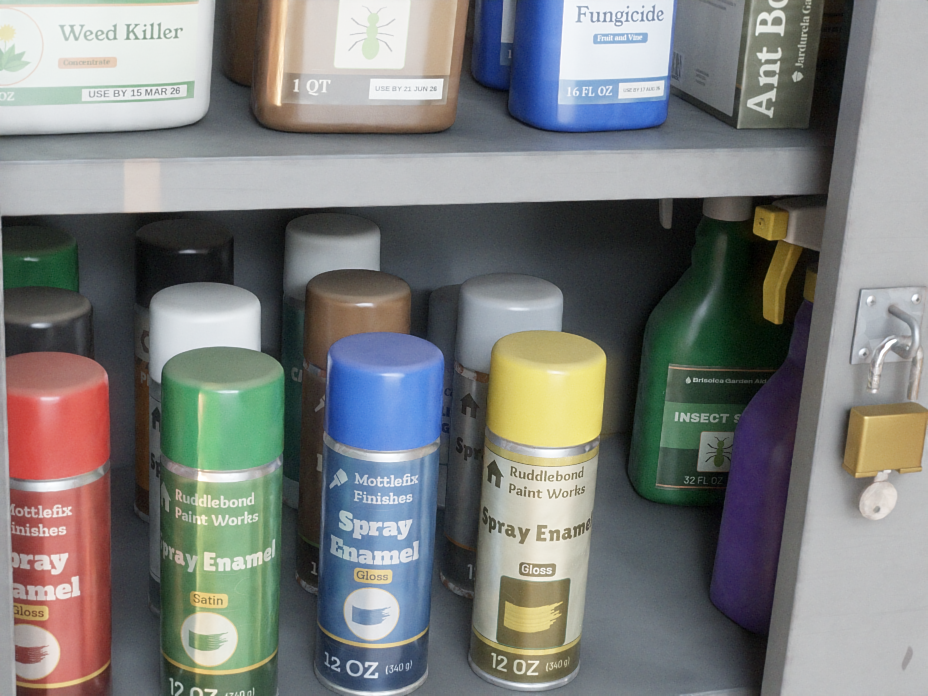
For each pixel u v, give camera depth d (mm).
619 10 881
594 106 891
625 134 900
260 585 917
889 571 941
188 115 849
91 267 1192
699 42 966
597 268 1311
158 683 975
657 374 1213
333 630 965
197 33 840
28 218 1168
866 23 831
